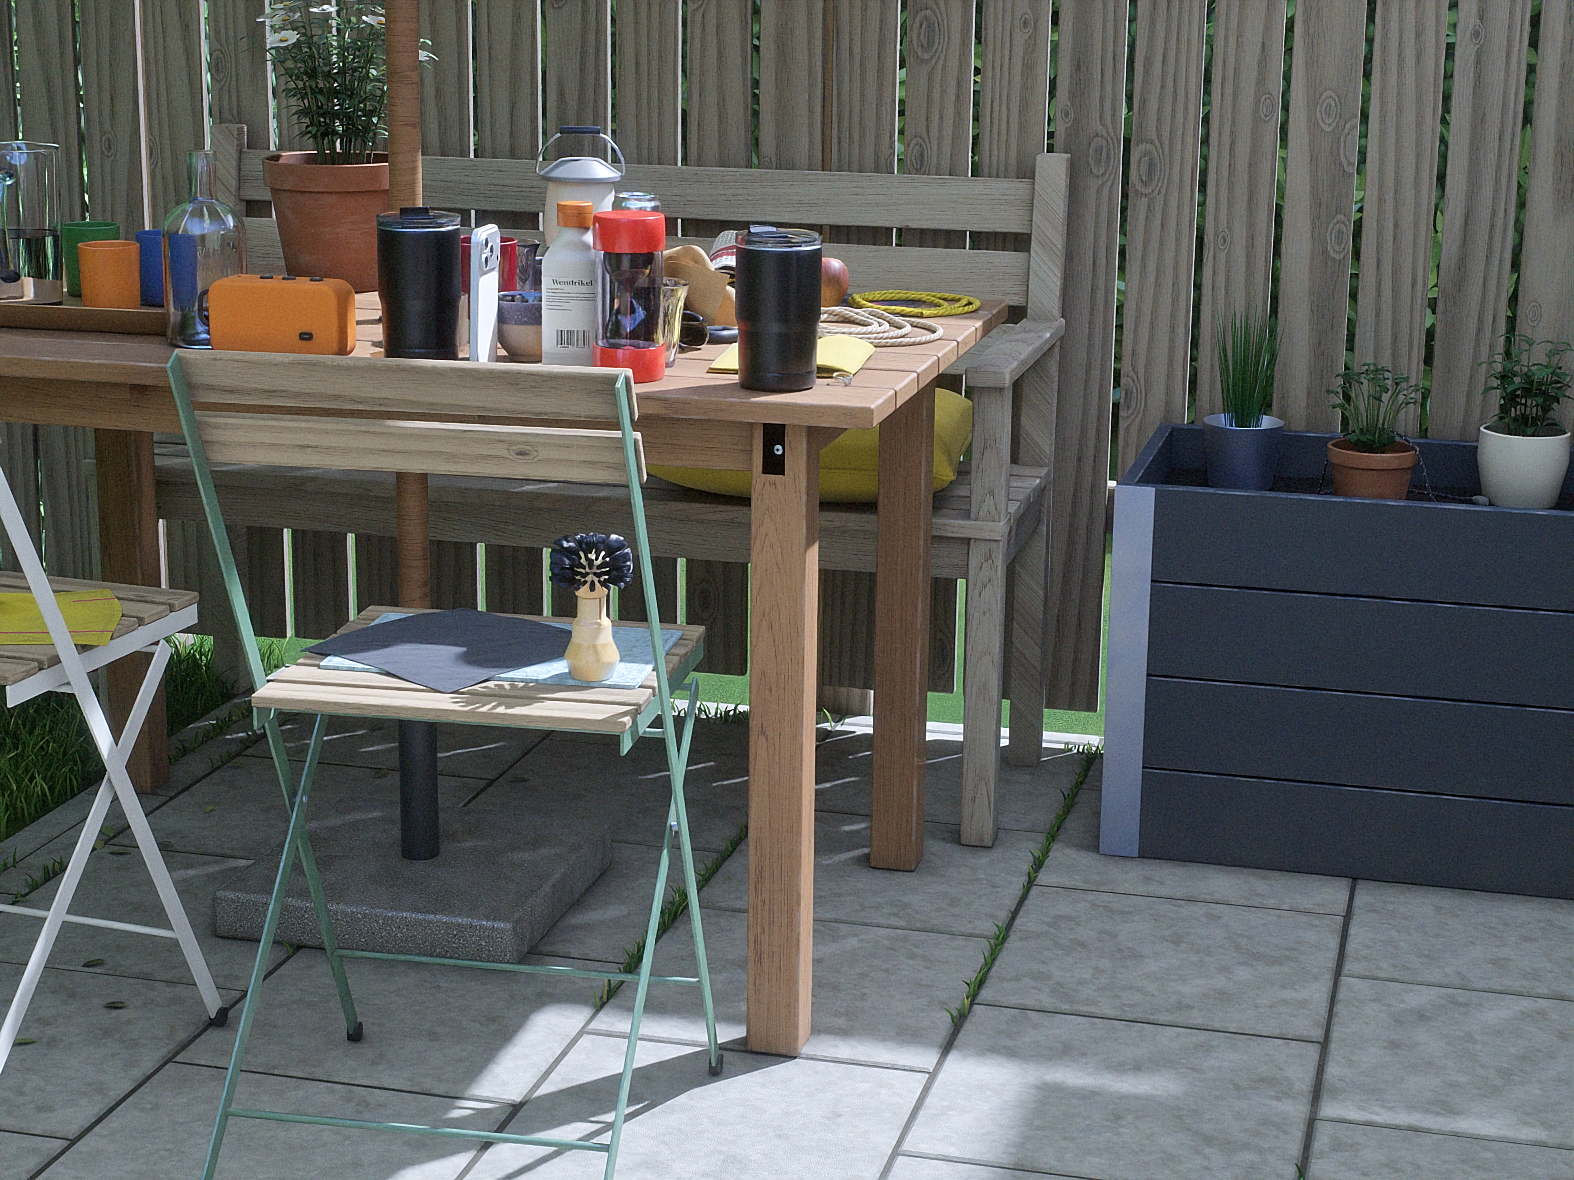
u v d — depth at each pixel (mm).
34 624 2805
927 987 3162
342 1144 2752
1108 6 3795
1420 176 3742
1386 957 3269
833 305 3307
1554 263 3725
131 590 2948
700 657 2830
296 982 3156
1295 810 3524
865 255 3896
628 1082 2561
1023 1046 3006
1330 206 3783
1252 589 3474
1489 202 3727
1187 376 3892
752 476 2821
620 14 3974
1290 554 3447
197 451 2464
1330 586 3443
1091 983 3180
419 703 2556
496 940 3185
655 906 2634
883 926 3353
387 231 2870
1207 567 3478
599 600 2606
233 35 4135
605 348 2824
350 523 3758
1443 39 3692
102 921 2979
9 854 3556
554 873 3339
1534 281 3737
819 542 3592
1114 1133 2798
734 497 3636
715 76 3960
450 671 2642
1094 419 3938
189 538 4357
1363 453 3488
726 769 3933
